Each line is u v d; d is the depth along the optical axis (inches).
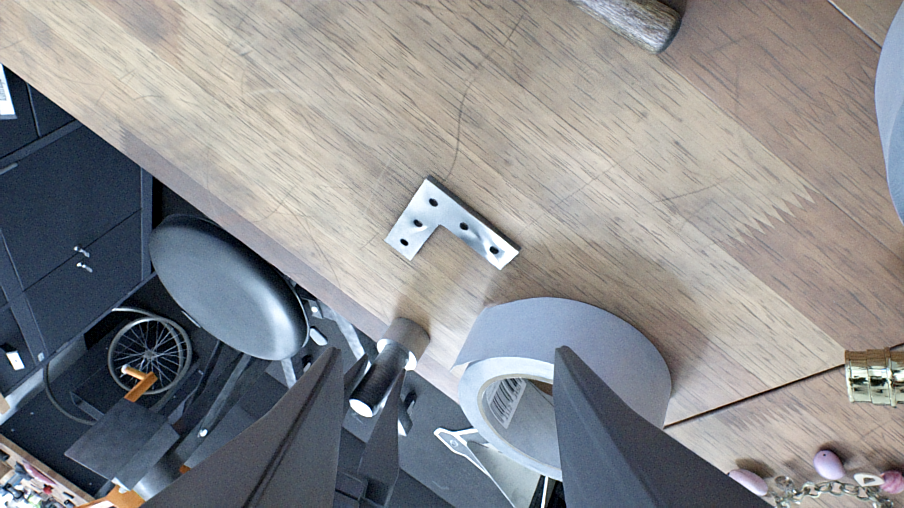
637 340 10.74
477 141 9.69
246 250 34.42
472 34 8.42
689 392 11.44
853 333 8.83
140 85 12.96
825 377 9.64
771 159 7.64
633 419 3.37
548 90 8.46
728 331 9.94
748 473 12.05
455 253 11.88
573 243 10.23
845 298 8.50
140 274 82.29
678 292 9.87
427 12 8.52
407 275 13.17
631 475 2.92
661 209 8.93
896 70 5.48
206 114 12.58
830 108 6.91
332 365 4.16
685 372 11.11
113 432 51.61
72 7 12.21
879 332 8.61
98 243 65.51
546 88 8.46
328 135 11.26
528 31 8.00
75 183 54.15
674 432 12.52
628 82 7.83
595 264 10.32
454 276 12.40
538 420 13.26
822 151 7.28
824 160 7.34
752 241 8.58
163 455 55.13
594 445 3.50
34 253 55.98
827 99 6.86
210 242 34.15
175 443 56.98
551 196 9.75
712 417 11.62
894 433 9.76
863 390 7.44
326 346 90.36
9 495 182.81
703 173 8.21
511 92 8.77
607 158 8.77
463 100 9.27
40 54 13.96
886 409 9.50
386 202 11.80
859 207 7.53
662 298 10.13
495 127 9.33
